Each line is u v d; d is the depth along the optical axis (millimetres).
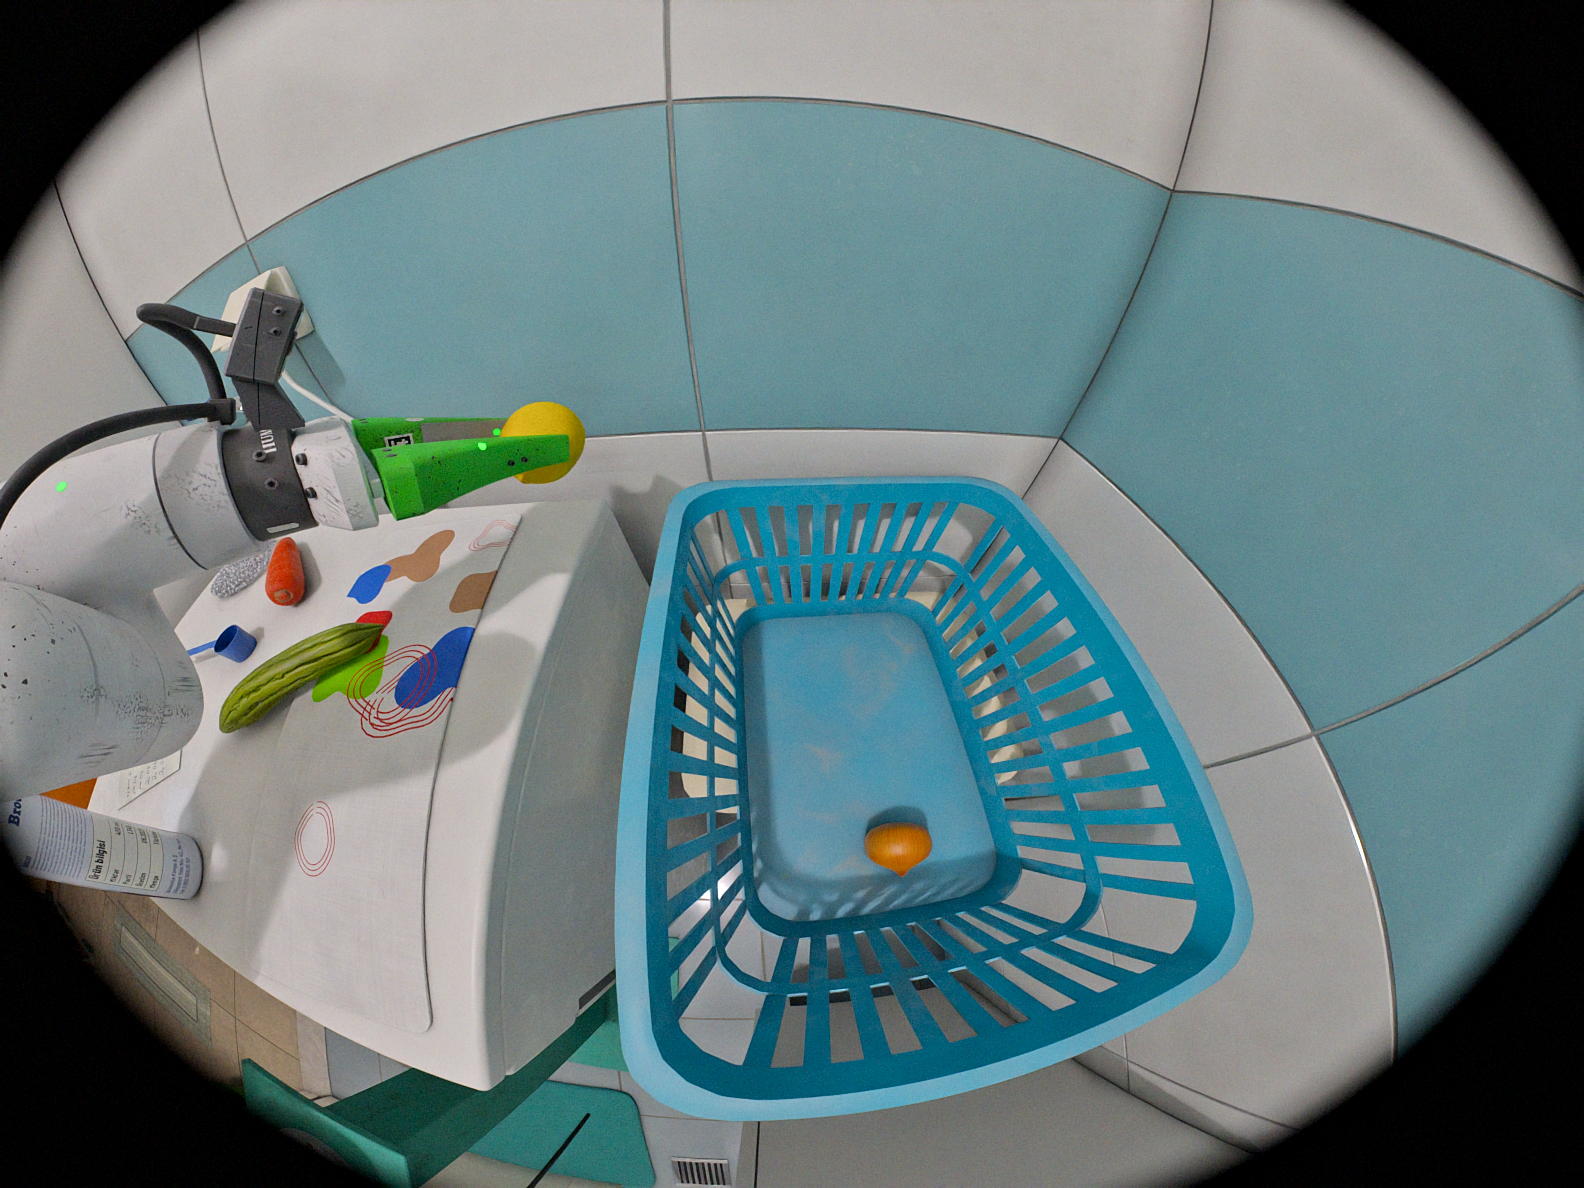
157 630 60
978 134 151
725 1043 377
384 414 290
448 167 135
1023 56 93
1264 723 164
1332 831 88
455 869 130
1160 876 201
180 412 56
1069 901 294
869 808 354
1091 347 290
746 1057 88
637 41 90
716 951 174
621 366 295
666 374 306
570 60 93
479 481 164
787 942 230
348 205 129
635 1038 77
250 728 153
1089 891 195
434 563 289
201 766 114
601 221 197
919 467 413
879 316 274
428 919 105
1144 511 285
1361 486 109
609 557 368
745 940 572
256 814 111
